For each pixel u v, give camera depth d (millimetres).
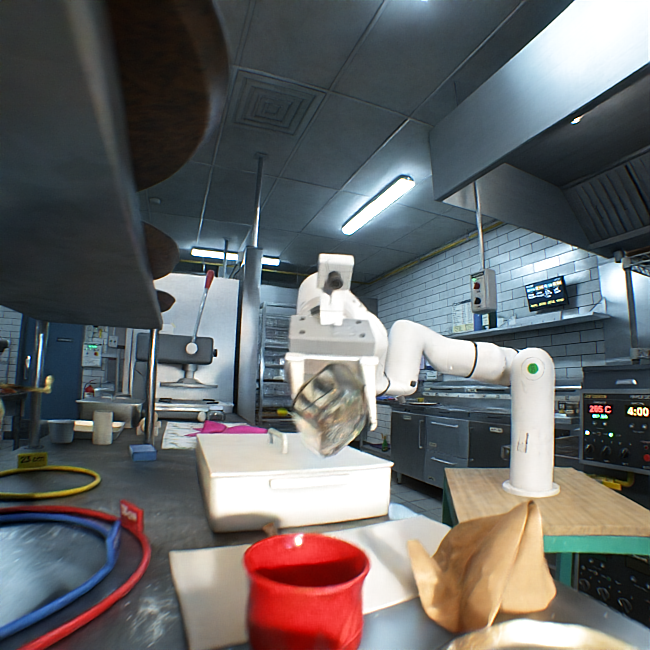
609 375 1247
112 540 367
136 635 268
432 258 5058
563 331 3128
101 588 328
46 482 640
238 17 1649
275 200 3767
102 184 252
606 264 2757
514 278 3711
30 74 147
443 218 4059
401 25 1685
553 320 2922
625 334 2581
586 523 541
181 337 2058
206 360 2096
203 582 360
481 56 1836
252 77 2063
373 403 334
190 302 2605
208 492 535
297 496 554
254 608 237
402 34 1741
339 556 296
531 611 310
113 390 4955
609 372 1248
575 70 1199
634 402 1086
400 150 2840
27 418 5122
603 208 2381
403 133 2620
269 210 4000
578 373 2952
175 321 2551
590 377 1320
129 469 817
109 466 822
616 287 2670
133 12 151
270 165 3108
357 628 240
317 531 537
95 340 5617
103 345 5659
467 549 385
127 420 1462
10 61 140
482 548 333
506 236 3832
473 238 4320
